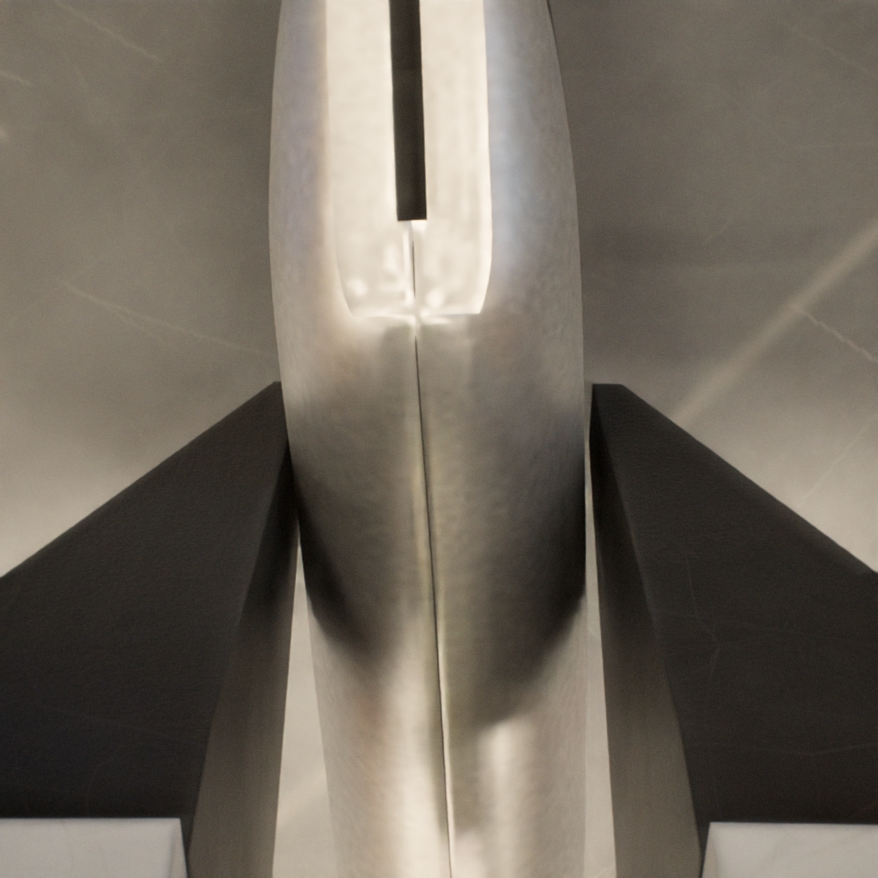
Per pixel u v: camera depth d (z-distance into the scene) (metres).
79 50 0.138
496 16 0.100
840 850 0.072
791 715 0.083
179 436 0.149
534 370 0.106
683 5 0.135
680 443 0.119
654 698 0.092
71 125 0.140
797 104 0.137
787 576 0.098
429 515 0.108
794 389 0.145
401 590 0.112
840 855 0.072
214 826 0.083
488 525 0.110
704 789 0.078
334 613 0.117
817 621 0.093
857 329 0.143
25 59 0.139
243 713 0.095
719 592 0.096
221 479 0.112
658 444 0.119
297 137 0.103
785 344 0.144
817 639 0.091
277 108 0.106
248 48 0.138
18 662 0.088
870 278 0.142
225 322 0.146
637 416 0.125
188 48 0.138
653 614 0.093
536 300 0.104
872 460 0.147
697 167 0.139
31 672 0.087
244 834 0.096
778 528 0.105
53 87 0.139
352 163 0.101
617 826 0.111
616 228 0.141
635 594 0.101
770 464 0.148
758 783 0.079
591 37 0.136
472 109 0.100
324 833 0.163
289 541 0.121
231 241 0.143
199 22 0.137
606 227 0.141
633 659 0.102
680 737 0.082
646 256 0.142
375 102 0.100
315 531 0.116
